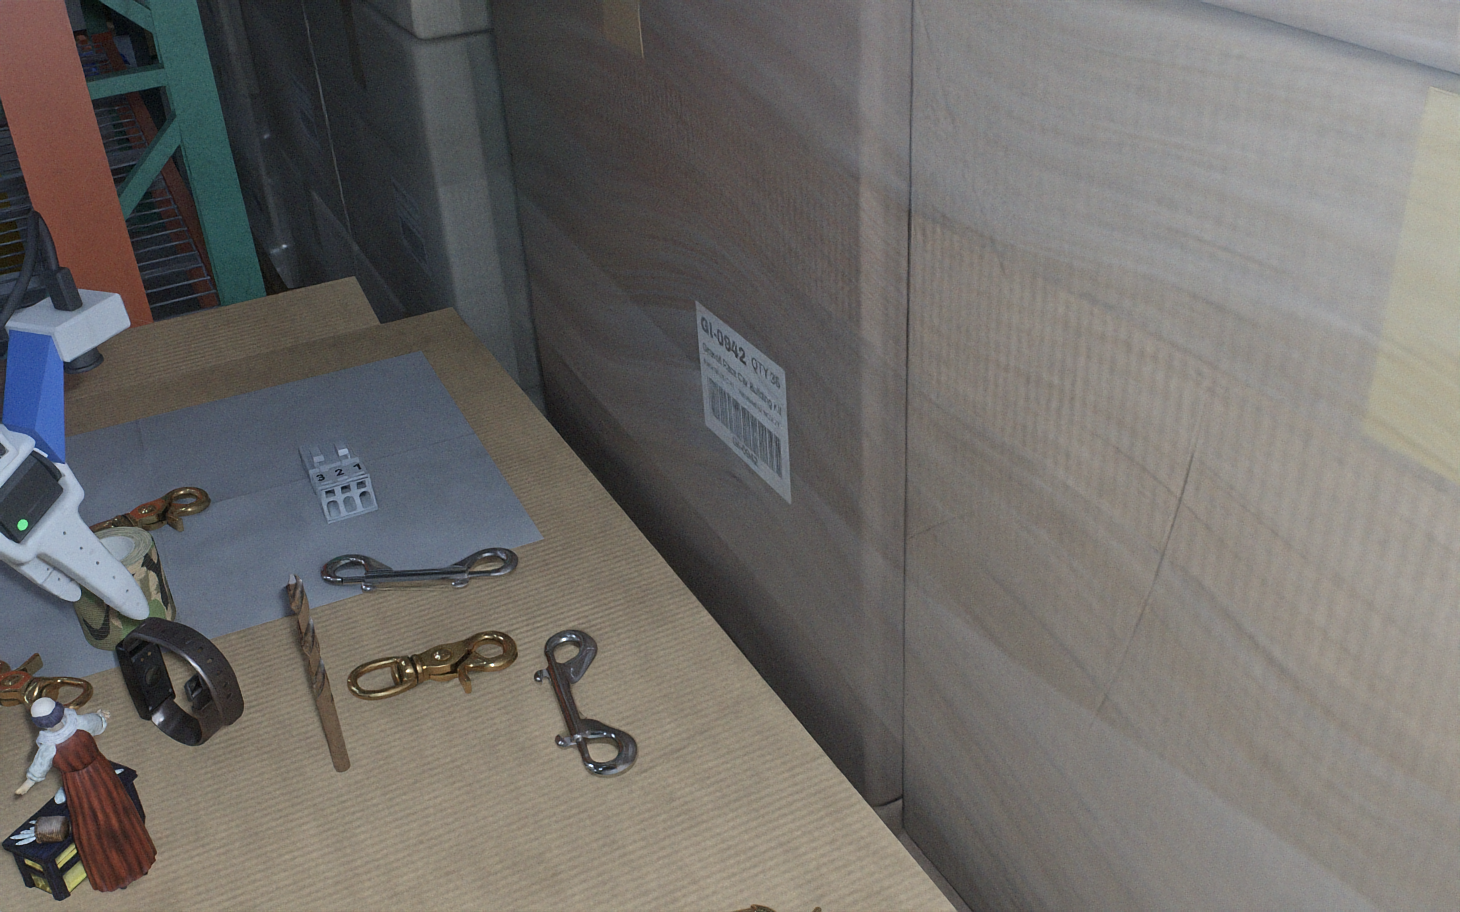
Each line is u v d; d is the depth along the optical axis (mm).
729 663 737
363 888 619
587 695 722
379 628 781
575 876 618
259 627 788
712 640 755
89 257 1122
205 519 888
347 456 900
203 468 944
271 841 646
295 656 764
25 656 775
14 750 709
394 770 682
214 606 807
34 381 573
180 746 706
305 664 757
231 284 1352
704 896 604
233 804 668
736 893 605
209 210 1312
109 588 607
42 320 576
